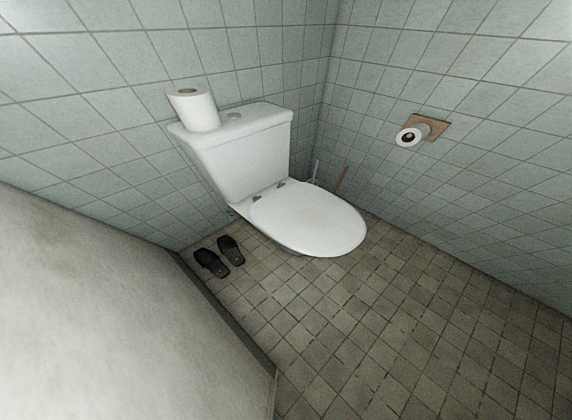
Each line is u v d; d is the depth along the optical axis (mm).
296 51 609
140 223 709
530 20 403
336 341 767
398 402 652
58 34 310
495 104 524
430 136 671
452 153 681
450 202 823
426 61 553
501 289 926
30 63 312
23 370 180
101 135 442
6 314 206
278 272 960
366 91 720
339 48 675
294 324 805
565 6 369
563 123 472
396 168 877
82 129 413
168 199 712
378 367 715
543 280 802
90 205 542
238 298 871
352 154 989
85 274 350
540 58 427
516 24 417
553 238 666
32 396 170
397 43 566
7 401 157
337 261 1009
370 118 786
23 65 310
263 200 735
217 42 456
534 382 695
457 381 693
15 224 323
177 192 716
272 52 561
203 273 948
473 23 452
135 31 360
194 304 617
